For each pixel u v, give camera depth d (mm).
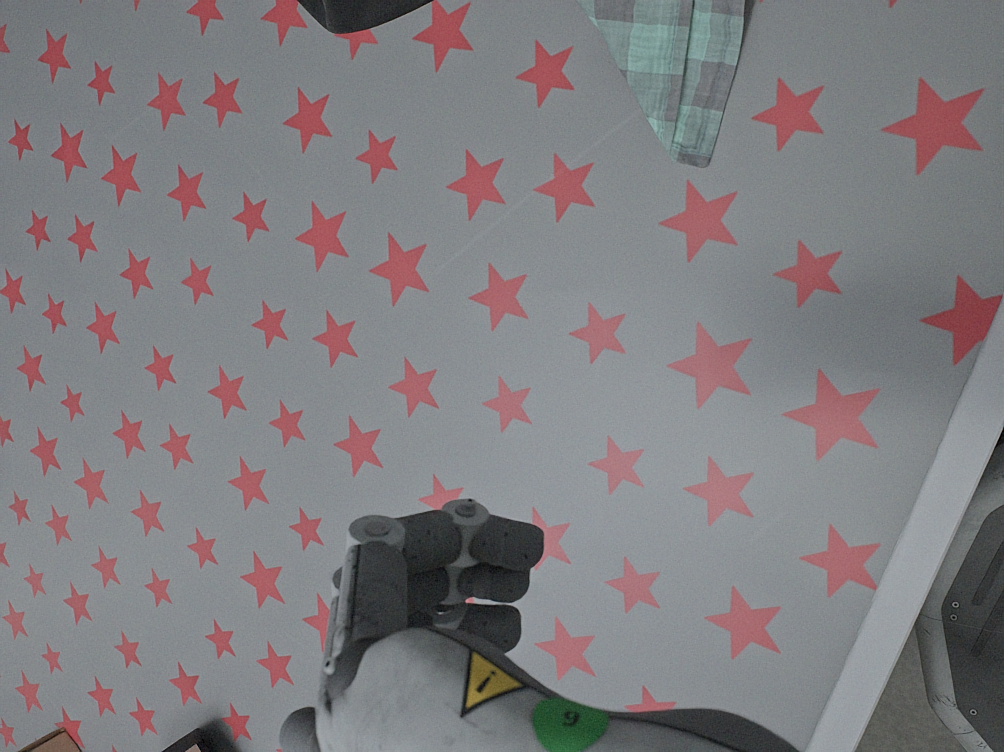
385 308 485
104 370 620
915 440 359
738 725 112
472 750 114
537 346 441
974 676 853
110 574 656
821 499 382
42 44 597
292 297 518
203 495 588
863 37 344
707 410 402
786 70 361
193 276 558
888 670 383
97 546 659
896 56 339
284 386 533
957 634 855
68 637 700
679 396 407
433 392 478
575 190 417
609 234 412
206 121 530
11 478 704
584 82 406
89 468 648
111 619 665
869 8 341
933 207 342
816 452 380
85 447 646
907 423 359
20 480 698
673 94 380
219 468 575
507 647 188
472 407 466
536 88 418
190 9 522
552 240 427
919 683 1110
